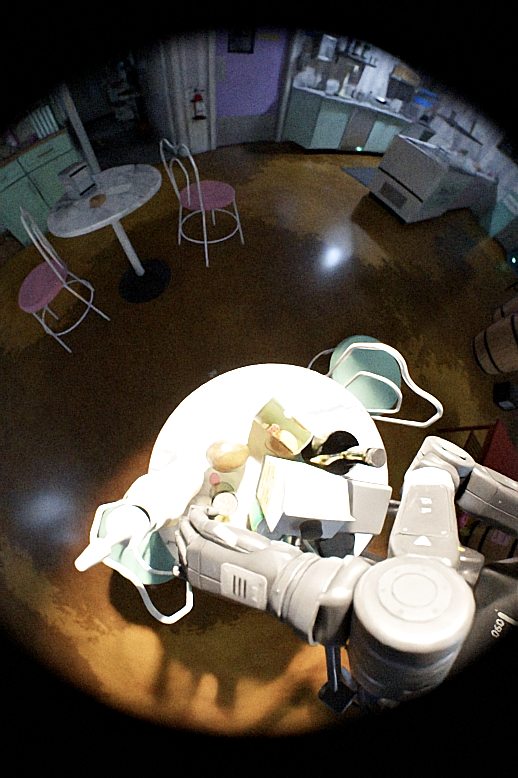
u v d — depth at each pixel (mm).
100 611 797
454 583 61
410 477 216
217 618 890
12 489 920
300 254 1570
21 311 1242
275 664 797
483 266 2063
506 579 154
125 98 1787
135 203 655
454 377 1454
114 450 1102
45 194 1126
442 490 161
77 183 583
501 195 1963
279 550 138
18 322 1217
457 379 1454
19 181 856
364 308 1498
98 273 1380
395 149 1317
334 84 1462
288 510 221
